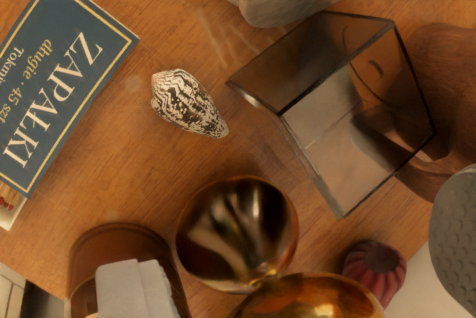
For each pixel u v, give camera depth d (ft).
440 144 0.727
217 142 0.814
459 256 0.278
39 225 0.762
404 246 1.151
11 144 0.613
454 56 0.675
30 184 0.652
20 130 0.610
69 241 0.799
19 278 2.958
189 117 0.690
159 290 0.167
